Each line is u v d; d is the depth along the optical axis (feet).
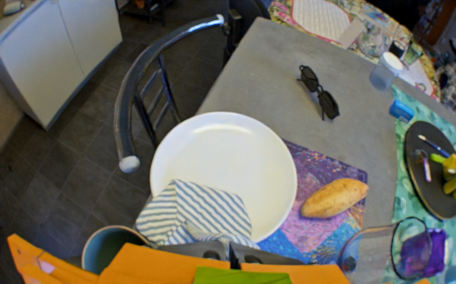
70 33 3.977
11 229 3.090
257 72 1.674
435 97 2.600
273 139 1.299
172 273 0.235
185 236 0.936
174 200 1.081
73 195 3.826
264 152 1.283
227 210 1.067
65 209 3.648
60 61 4.027
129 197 3.993
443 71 3.139
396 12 7.764
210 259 0.296
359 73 1.834
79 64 4.665
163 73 1.876
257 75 1.658
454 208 1.167
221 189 1.150
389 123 1.567
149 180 4.218
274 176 1.213
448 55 7.516
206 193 1.083
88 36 4.559
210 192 1.086
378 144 1.448
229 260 0.436
